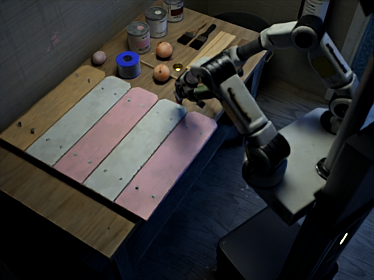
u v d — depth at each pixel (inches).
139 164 58.91
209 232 87.59
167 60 76.13
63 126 63.69
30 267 82.67
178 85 56.28
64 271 82.12
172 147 60.93
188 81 53.29
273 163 44.19
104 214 55.21
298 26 46.45
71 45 71.23
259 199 92.86
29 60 64.10
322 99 113.67
